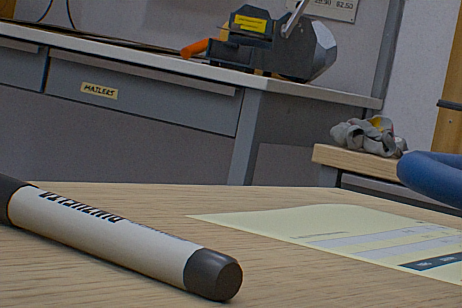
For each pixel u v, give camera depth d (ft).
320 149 9.868
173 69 10.570
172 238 1.223
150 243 1.222
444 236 2.152
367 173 9.716
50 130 13.988
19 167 14.123
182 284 1.196
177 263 1.195
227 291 1.184
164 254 1.207
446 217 2.557
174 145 13.401
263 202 2.131
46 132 14.007
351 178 9.770
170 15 13.479
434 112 12.343
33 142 14.066
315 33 11.259
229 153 13.156
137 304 1.098
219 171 13.191
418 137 12.394
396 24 12.388
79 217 1.284
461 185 2.773
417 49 12.432
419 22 12.435
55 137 13.961
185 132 13.358
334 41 11.700
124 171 13.617
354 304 1.322
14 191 1.347
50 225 1.304
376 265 1.649
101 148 13.735
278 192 2.358
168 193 1.978
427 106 12.372
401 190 9.614
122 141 13.640
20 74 11.259
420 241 2.017
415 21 12.451
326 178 9.903
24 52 11.252
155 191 1.969
